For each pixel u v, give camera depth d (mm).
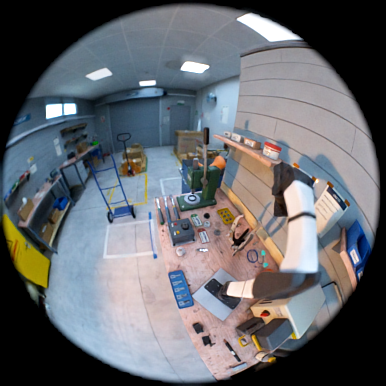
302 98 180
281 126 370
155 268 1122
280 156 436
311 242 91
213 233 669
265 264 459
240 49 529
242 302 321
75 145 2111
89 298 516
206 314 290
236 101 2073
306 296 110
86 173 2315
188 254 552
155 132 4648
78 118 1831
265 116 438
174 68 1592
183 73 1937
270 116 409
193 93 3890
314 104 139
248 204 747
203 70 1663
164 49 719
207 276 454
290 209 168
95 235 1296
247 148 454
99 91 1840
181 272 464
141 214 1787
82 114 2034
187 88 3555
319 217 248
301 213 128
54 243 819
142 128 4297
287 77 173
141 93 2997
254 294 130
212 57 988
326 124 132
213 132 3526
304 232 107
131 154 2894
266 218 590
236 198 847
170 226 608
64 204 1346
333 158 154
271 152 370
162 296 850
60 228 1115
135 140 4536
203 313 295
